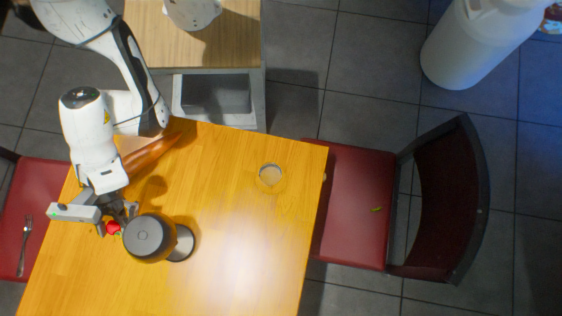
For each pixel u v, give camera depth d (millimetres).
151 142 1131
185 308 1018
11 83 1995
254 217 1077
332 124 1939
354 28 2073
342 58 2029
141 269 1043
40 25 2077
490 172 1877
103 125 757
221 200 1089
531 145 1910
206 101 1701
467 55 1680
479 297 1737
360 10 2100
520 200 1844
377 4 2109
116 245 1059
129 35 736
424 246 1178
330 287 1747
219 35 1242
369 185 1385
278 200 1089
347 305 1728
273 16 2091
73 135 741
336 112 1955
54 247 1058
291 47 2045
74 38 689
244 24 1251
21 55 2034
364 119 1945
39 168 1407
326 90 1986
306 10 2100
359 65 2019
